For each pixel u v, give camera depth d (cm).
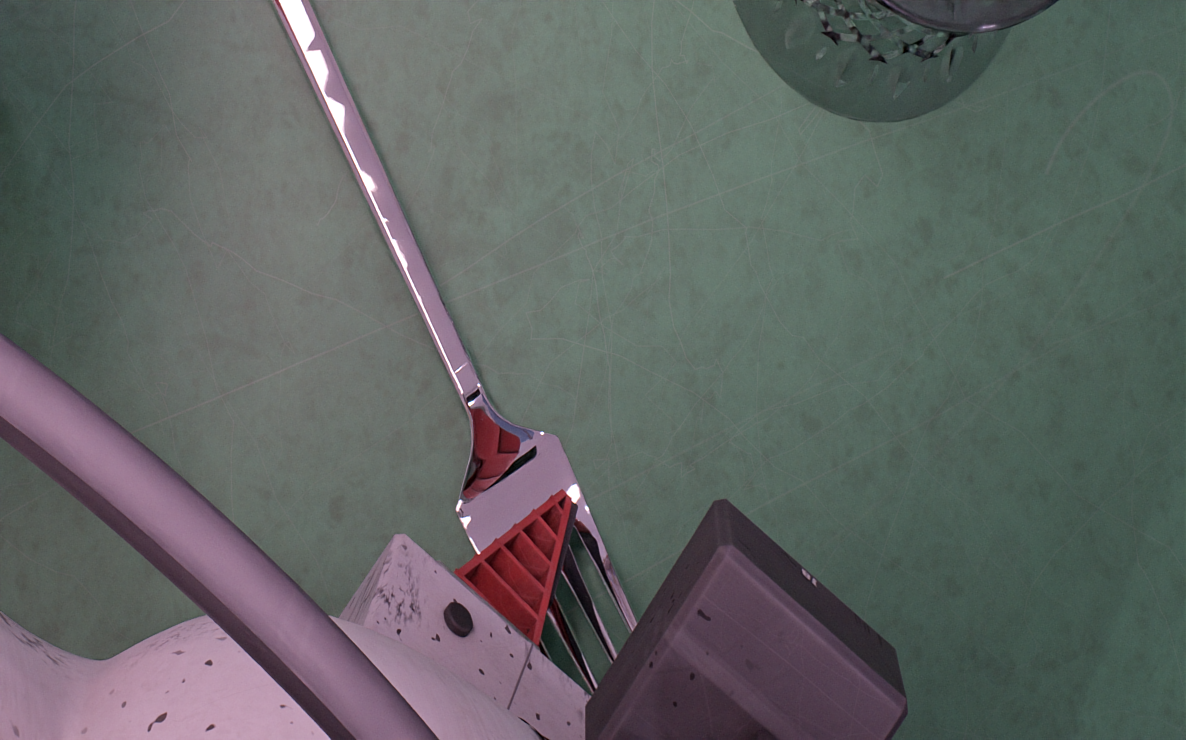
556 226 67.6
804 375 67.3
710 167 67.8
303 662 30.2
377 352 67.2
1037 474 67.2
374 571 58.2
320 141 67.7
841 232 67.7
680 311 67.4
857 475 67.1
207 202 67.5
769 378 67.3
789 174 67.9
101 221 67.4
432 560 58.3
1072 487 67.1
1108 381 67.5
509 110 67.9
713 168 67.8
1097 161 68.1
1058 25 68.4
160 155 67.6
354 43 68.0
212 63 67.9
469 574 61.6
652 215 67.7
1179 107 68.3
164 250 67.3
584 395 67.1
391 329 67.2
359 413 67.0
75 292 67.2
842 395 67.3
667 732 50.5
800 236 67.7
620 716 50.6
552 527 65.1
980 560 66.9
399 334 67.2
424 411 67.0
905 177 67.9
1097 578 66.9
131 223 67.4
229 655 39.1
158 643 40.2
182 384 67.0
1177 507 67.1
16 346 30.5
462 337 67.2
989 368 67.4
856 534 66.9
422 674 40.2
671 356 67.3
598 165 67.8
